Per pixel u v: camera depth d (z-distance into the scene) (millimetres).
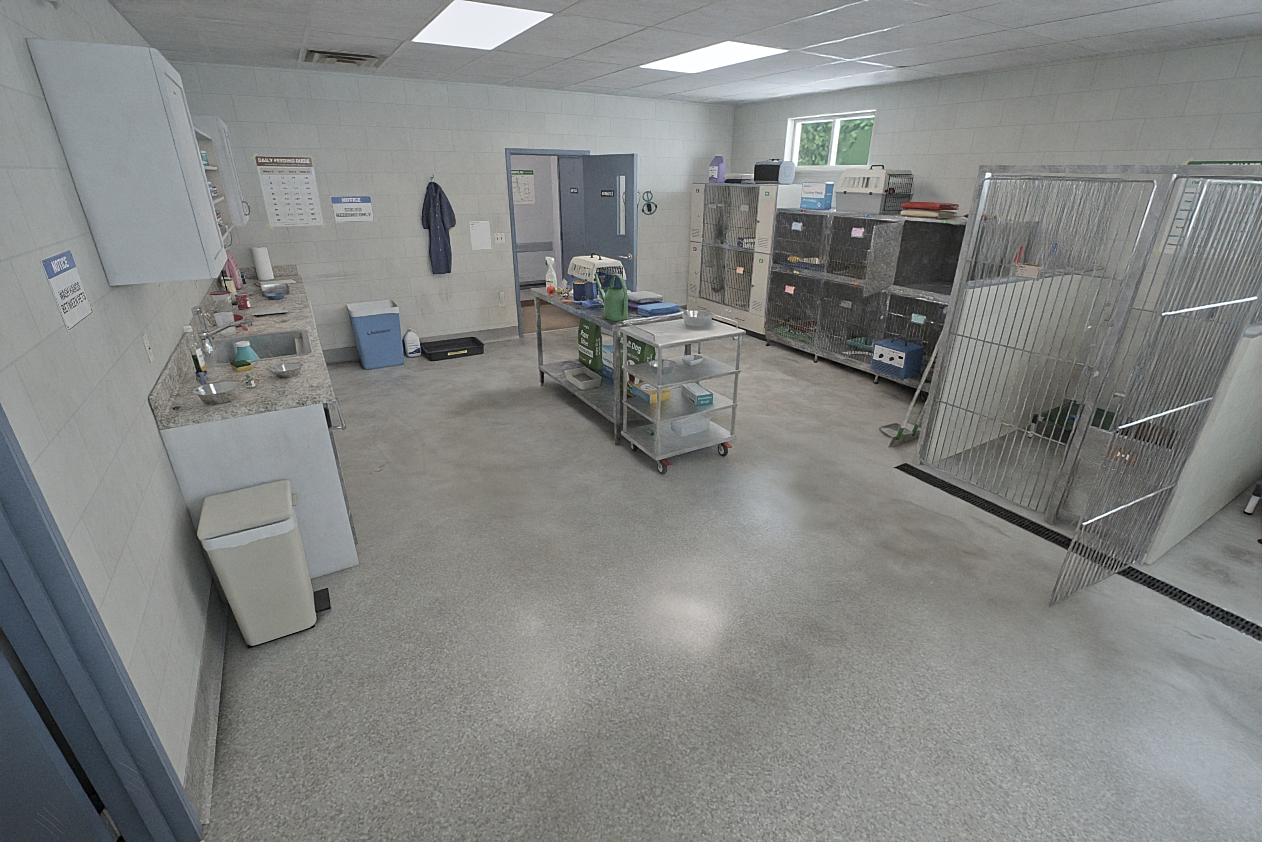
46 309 1457
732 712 2061
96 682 1349
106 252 1954
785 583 2723
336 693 2118
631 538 3052
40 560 1212
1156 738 1963
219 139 4075
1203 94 3595
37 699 1450
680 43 3879
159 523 1965
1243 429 2930
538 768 1858
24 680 1421
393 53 4234
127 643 1491
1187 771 1850
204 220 2195
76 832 1387
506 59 4456
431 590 2655
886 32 3507
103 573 1446
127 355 2025
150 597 1727
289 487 2359
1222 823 1696
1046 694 2136
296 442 2478
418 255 5901
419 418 4527
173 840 1575
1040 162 4460
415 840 1649
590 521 3199
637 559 2885
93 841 1415
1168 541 2898
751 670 2239
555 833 1672
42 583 1227
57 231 1636
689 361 3769
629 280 6335
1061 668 2251
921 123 5213
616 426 4037
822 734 1981
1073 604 2595
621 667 2248
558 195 7816
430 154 5635
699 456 3954
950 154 5045
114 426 1750
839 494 3494
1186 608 2570
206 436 2293
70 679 1307
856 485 3597
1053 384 4477
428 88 5429
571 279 4770
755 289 6623
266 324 3616
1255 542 3047
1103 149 4100
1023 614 2534
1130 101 3914
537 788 1797
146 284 2495
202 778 1785
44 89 1747
